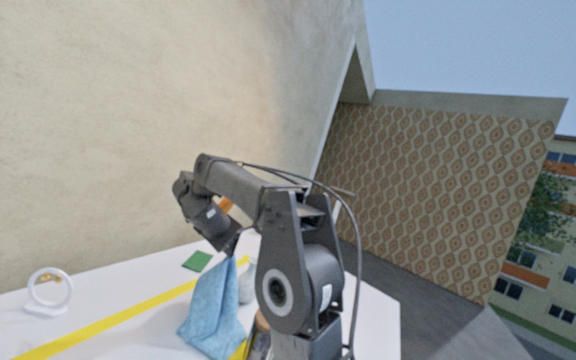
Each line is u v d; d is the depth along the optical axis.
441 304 2.249
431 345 1.580
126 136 0.570
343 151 3.560
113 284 0.509
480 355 1.626
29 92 0.408
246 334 0.457
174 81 0.637
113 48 0.495
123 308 0.456
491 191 2.509
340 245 3.155
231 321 0.442
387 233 3.078
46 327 0.378
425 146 2.919
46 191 0.468
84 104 0.480
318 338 0.159
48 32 0.406
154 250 0.748
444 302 2.313
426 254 2.799
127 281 0.530
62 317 0.402
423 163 2.913
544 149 2.307
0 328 0.356
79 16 0.434
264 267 0.187
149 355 0.380
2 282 0.451
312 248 0.206
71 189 0.504
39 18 0.392
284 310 0.163
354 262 2.685
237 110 0.896
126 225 0.639
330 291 0.178
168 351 0.396
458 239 2.634
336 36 1.528
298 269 0.160
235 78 0.836
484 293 2.460
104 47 0.481
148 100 0.591
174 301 0.511
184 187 0.395
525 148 2.387
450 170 2.742
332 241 0.215
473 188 2.601
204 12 0.654
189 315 0.443
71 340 0.369
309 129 1.599
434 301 2.270
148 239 0.716
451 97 2.808
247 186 0.240
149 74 0.574
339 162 3.581
